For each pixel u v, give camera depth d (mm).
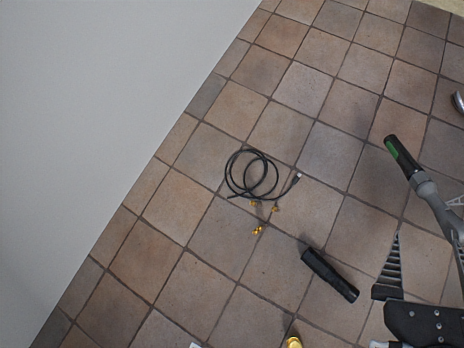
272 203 624
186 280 542
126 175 613
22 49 318
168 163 678
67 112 414
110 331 482
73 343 464
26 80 335
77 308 503
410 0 935
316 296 521
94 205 541
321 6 933
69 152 441
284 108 747
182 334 486
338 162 667
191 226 601
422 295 508
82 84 425
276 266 555
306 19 905
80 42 396
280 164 670
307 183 644
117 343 470
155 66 579
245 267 555
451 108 725
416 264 541
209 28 720
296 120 728
